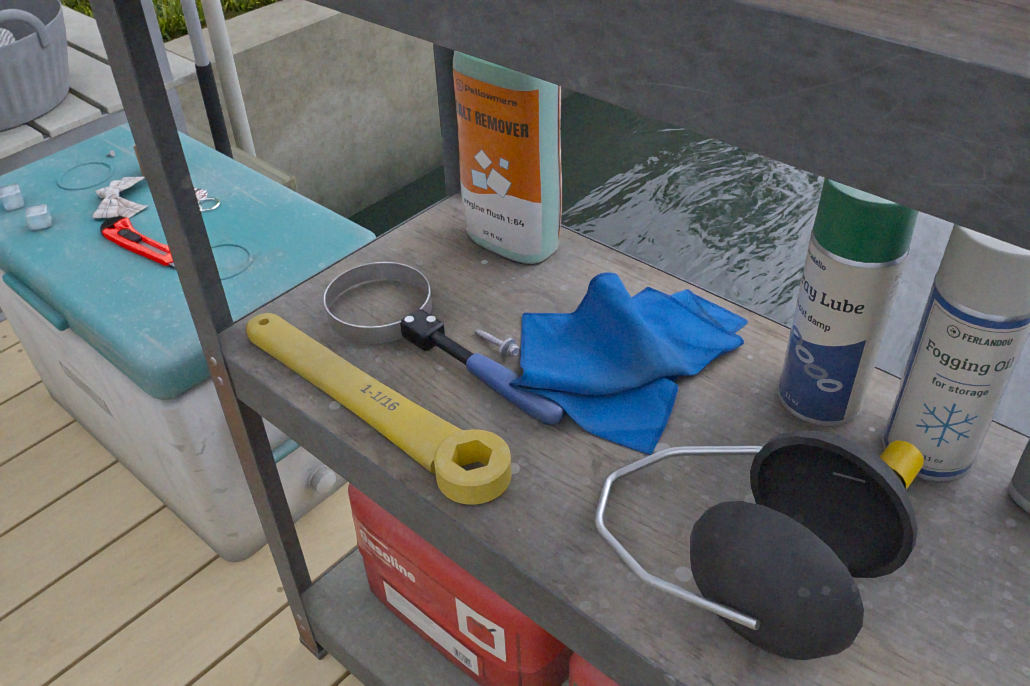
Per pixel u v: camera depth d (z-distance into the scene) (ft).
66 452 4.564
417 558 2.974
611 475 2.170
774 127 1.004
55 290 3.546
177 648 3.697
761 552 1.648
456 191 3.240
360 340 2.610
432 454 2.202
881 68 0.887
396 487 2.231
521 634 2.820
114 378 3.538
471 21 1.238
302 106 10.635
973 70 0.828
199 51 5.579
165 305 3.439
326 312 2.660
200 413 3.413
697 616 1.904
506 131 2.596
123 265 3.652
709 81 1.030
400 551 3.032
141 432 3.739
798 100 0.967
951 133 0.872
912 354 2.063
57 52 5.287
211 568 3.999
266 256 3.667
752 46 0.971
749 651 1.838
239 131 6.858
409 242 3.007
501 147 2.643
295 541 3.384
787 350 2.310
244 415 2.910
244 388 2.613
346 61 10.848
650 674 1.844
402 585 3.189
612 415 2.361
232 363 2.574
